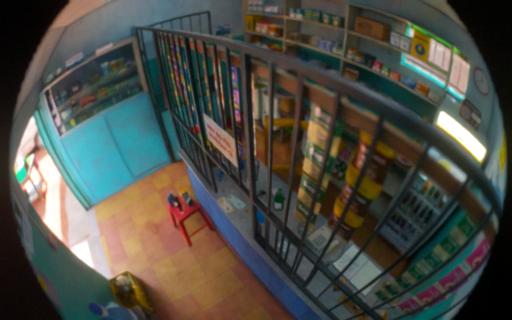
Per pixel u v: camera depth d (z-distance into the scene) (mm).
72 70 1592
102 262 2060
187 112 1434
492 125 903
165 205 2740
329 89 2748
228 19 2812
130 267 2078
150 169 3119
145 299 1786
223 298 1914
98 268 1987
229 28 2918
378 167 478
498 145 643
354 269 1219
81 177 2346
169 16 2270
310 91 524
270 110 665
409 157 373
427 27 1241
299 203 886
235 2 2679
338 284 784
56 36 1052
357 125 455
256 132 3807
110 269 2014
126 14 1868
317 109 585
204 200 2269
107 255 2144
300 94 533
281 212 1581
